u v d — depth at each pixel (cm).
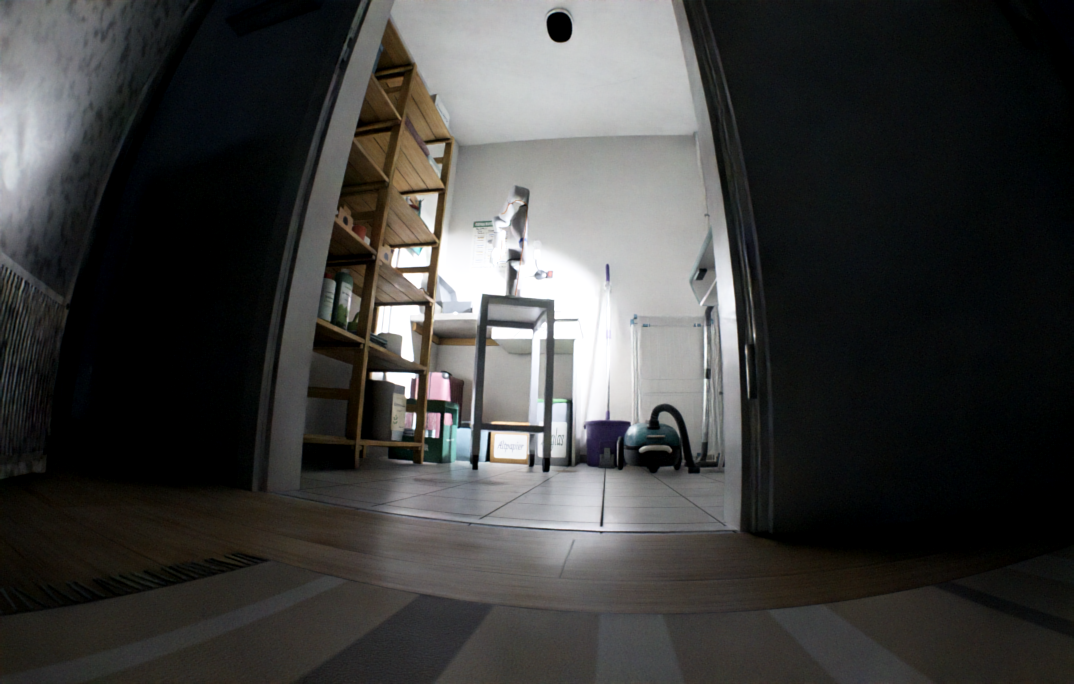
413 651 22.6
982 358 48.5
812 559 41.4
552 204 346.4
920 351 52.2
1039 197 48.8
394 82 202.4
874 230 58.2
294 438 84.7
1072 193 46.2
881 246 57.4
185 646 17.0
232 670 16.3
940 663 14.7
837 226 60.2
